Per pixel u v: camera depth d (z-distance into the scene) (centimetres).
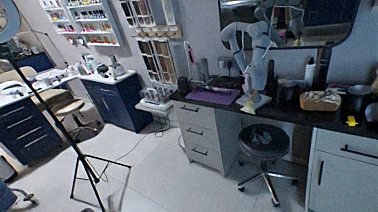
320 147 114.2
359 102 105.3
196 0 156.1
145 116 269.8
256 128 157.2
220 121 156.8
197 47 177.4
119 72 235.8
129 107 246.6
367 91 108.3
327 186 125.9
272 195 153.3
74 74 266.9
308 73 131.2
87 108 356.9
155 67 210.9
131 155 231.9
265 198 161.8
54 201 200.6
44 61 357.8
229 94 146.2
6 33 122.4
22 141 236.7
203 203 166.8
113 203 184.2
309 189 134.7
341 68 128.8
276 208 154.6
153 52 206.0
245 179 178.2
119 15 211.7
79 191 203.9
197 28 167.7
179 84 158.3
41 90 238.8
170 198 176.2
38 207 199.1
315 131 110.6
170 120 263.2
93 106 359.6
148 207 173.6
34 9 298.7
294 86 120.9
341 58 126.2
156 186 189.3
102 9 219.5
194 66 171.0
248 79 110.3
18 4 315.0
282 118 114.6
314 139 113.5
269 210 154.1
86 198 195.1
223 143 168.4
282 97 126.9
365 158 105.0
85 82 265.0
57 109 257.1
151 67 214.1
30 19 321.1
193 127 169.0
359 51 120.6
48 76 253.5
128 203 180.8
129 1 188.3
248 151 141.5
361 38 117.4
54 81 258.5
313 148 116.8
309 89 133.3
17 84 260.4
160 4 176.3
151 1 180.0
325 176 122.8
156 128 267.5
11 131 228.3
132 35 216.6
